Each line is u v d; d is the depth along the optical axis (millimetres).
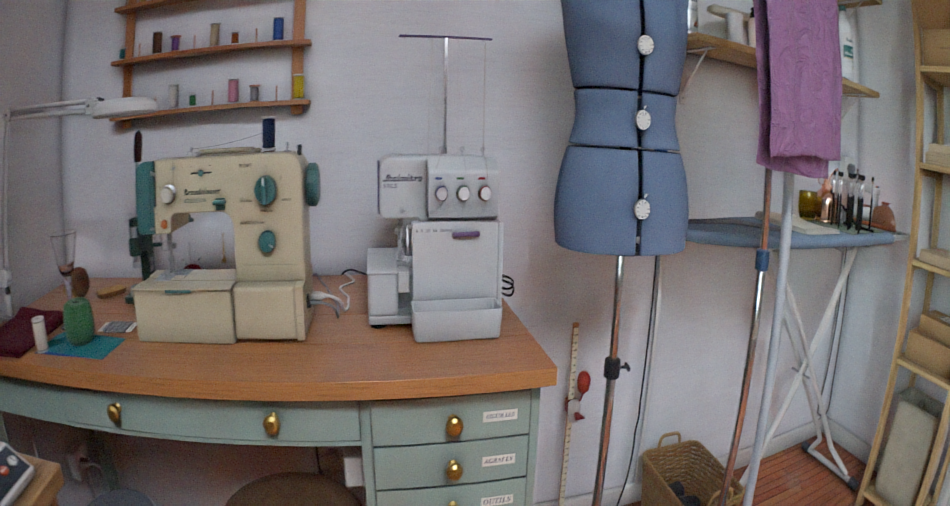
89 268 1176
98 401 696
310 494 939
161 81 1159
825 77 879
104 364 698
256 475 1380
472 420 851
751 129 1560
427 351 886
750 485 1198
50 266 1047
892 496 1213
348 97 1284
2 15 707
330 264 1340
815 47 867
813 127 884
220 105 1163
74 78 1081
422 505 858
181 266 1247
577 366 1541
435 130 1345
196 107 1148
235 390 724
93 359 706
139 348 783
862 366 1693
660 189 1037
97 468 1211
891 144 1518
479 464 868
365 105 1297
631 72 1003
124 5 1092
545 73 1383
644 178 1030
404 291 973
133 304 997
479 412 851
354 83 1282
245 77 1215
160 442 1298
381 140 1320
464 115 1355
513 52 1356
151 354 768
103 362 704
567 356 1528
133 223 1016
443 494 863
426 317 909
